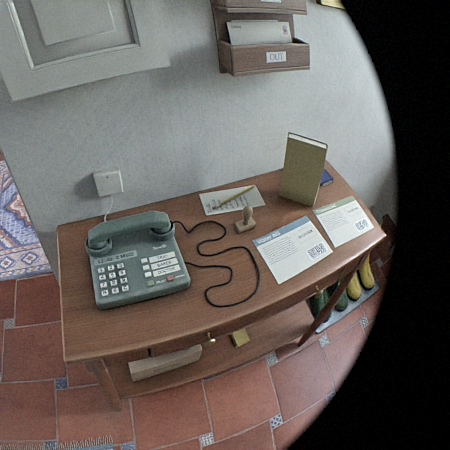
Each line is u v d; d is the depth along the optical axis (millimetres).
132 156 815
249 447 701
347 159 816
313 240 591
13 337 1500
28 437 1052
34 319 1558
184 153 811
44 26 518
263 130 762
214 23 587
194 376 932
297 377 837
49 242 995
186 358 934
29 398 1213
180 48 637
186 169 842
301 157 627
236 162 829
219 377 1028
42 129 763
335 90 652
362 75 593
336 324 903
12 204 2352
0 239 2094
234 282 611
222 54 613
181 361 944
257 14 550
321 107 698
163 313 619
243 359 900
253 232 692
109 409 1084
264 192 776
